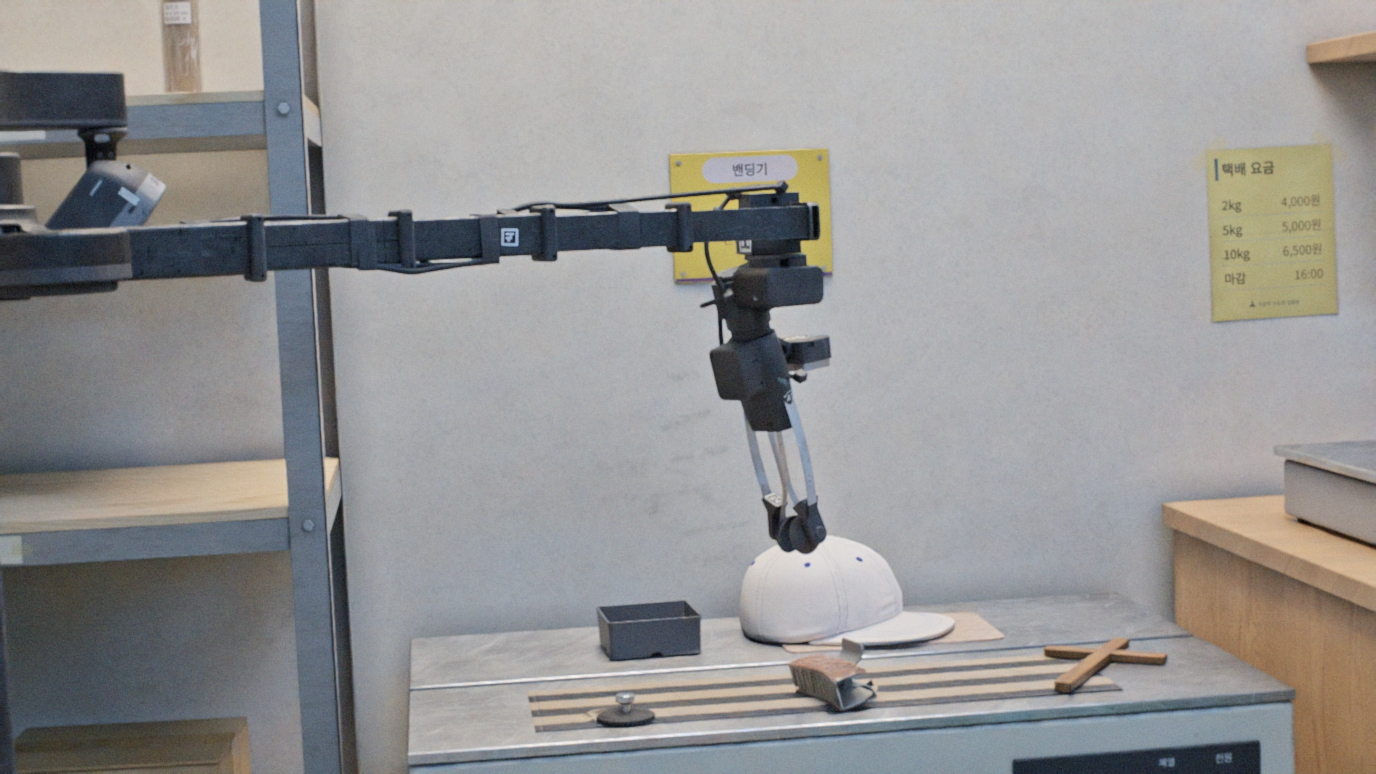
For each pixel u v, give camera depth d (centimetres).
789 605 246.8
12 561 212.2
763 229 199.6
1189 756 214.6
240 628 262.0
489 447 263.9
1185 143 271.6
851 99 265.9
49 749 237.3
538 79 261.0
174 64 230.0
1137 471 274.4
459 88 259.9
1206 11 270.5
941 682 225.1
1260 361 275.2
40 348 256.3
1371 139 274.6
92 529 213.0
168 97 210.5
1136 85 270.2
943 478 271.3
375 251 186.5
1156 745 214.5
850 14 265.0
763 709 216.8
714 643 251.0
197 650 261.6
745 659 241.4
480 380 263.1
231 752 237.4
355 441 261.8
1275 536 243.1
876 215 267.5
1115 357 272.8
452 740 209.8
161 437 258.9
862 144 266.5
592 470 265.7
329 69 257.8
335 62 257.8
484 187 261.2
